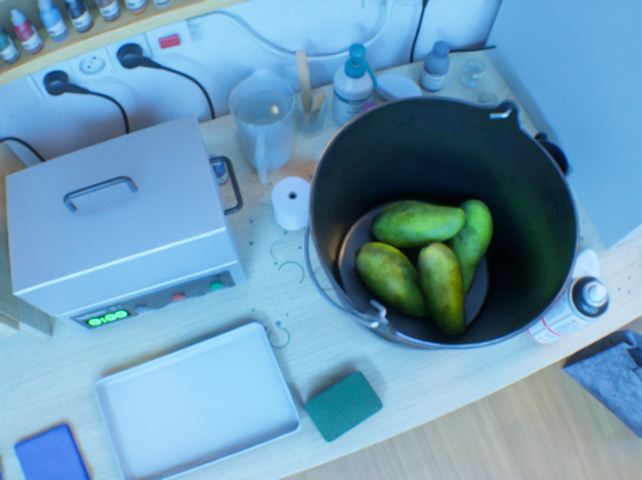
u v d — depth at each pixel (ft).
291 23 2.637
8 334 2.063
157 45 2.260
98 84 2.498
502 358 2.415
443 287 2.246
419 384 2.370
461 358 2.418
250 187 2.782
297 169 2.828
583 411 4.933
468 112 2.170
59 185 1.949
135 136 2.039
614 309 2.508
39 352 2.404
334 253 2.523
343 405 2.232
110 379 2.321
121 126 2.868
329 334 2.466
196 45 2.533
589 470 4.673
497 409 4.971
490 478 4.690
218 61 2.702
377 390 2.359
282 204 2.532
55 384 2.342
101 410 2.234
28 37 1.834
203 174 1.966
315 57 2.863
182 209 1.906
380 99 3.026
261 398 2.333
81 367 2.381
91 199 1.923
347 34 2.870
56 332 2.449
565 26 2.352
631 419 4.636
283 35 2.701
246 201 2.748
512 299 2.195
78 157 2.001
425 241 2.404
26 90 2.309
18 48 1.953
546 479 4.661
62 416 2.279
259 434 2.266
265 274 2.586
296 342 2.450
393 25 2.927
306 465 2.220
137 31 1.992
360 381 2.275
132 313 2.352
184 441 2.246
